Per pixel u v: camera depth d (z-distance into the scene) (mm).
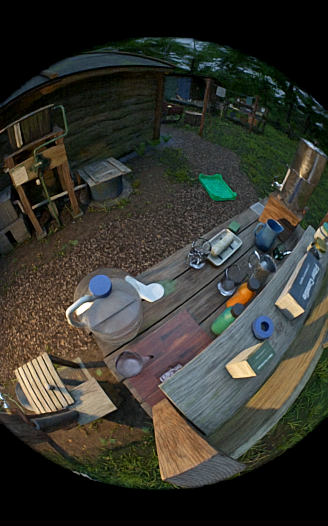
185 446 147
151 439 999
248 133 5272
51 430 405
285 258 1033
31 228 2103
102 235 2077
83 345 1415
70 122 1773
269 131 6535
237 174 3117
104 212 2288
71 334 1454
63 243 1990
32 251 1902
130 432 1027
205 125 5078
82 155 2373
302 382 189
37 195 2155
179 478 74
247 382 310
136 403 1186
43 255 1882
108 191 2311
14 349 1268
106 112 2154
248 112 5361
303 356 249
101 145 2540
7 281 1655
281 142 5868
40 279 1717
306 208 999
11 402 915
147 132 3294
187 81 6031
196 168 3068
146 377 655
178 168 3011
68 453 743
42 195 2215
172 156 3249
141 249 1998
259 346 268
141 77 2049
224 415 271
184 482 67
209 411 278
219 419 266
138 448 932
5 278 1671
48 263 1831
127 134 2864
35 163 1303
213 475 72
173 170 2956
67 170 1686
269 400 219
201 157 3370
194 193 2614
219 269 957
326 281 416
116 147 2861
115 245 2008
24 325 1426
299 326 378
